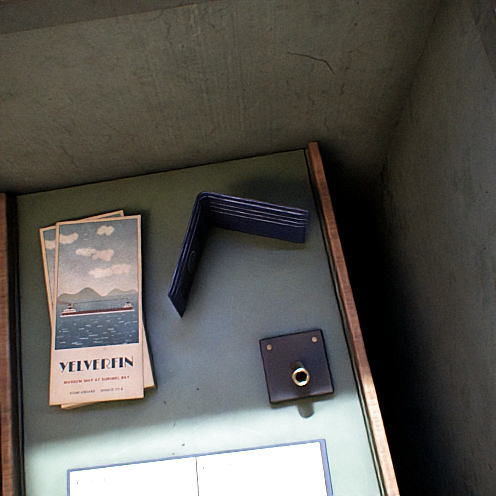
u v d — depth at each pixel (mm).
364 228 1027
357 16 550
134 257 687
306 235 709
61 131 640
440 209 643
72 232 700
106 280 678
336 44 582
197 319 679
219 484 608
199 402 647
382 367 1068
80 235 698
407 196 752
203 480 611
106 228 700
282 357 648
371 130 746
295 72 612
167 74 582
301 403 643
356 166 831
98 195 737
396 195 800
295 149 759
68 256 690
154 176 743
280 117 685
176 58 563
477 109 513
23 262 710
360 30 569
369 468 618
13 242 716
